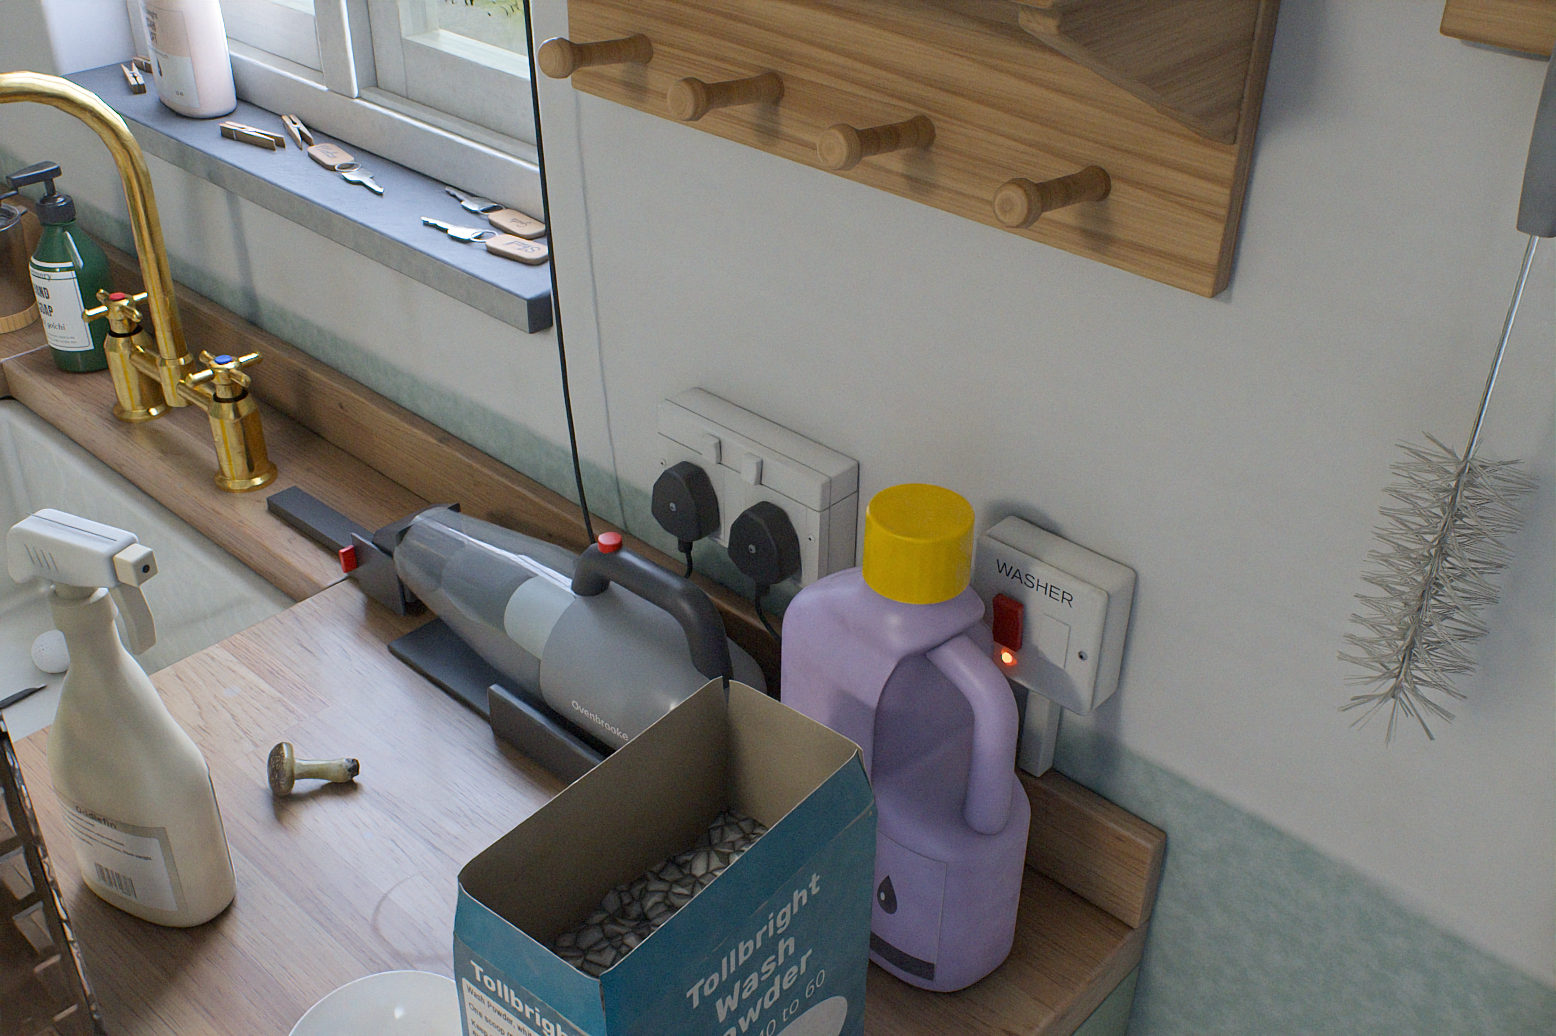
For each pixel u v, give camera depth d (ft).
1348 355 2.365
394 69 4.420
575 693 3.346
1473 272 2.185
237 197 4.606
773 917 2.281
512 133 4.162
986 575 2.910
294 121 4.668
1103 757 3.060
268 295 4.717
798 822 2.281
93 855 3.034
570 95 3.377
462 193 4.241
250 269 4.731
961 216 2.694
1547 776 2.414
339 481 4.502
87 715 2.838
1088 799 3.088
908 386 3.025
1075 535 2.882
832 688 2.785
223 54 4.711
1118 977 3.127
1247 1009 3.061
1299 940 2.897
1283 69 2.257
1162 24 1.999
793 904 2.319
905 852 2.798
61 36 5.089
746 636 3.612
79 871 3.203
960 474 3.023
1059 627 2.828
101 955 3.018
